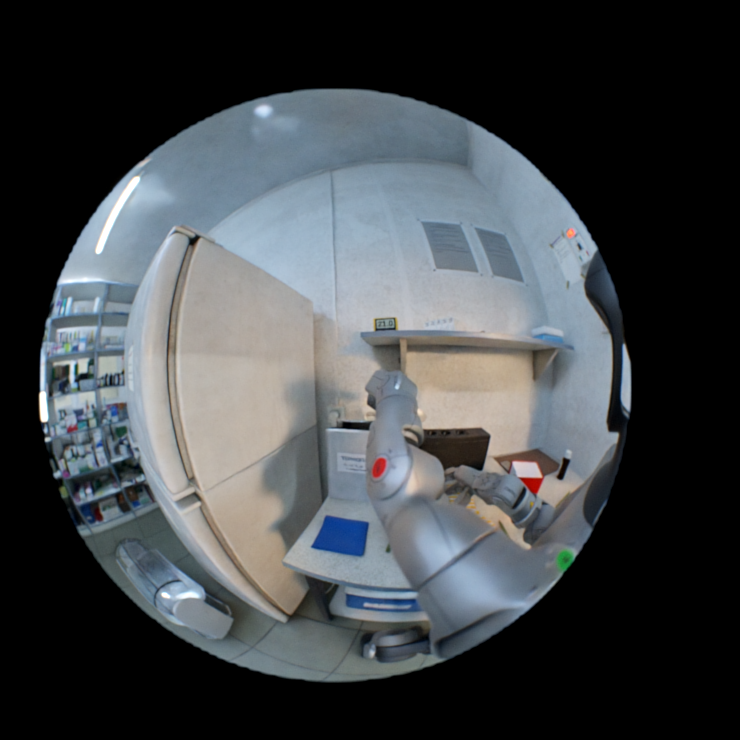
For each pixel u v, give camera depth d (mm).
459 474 302
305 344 642
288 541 464
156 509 780
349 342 710
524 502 119
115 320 603
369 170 536
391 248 605
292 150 377
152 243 706
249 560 280
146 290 162
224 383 317
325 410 769
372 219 607
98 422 430
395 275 618
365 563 225
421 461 139
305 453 634
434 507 90
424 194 480
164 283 161
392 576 181
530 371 442
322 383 763
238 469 333
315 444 716
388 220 581
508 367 490
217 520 244
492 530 50
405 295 615
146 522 553
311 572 204
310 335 677
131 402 251
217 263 255
